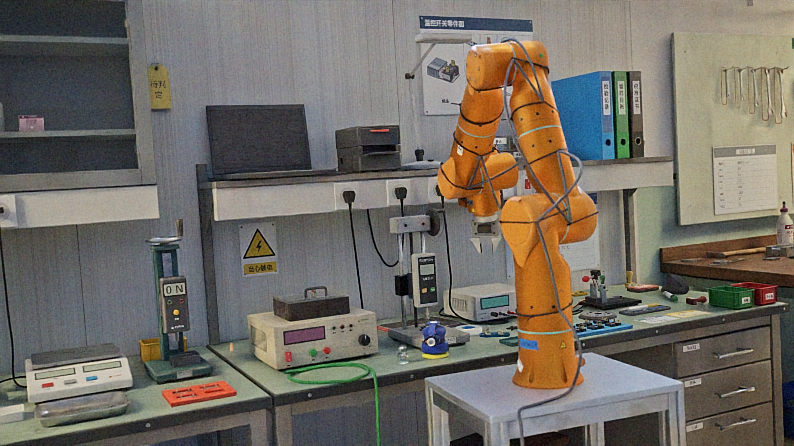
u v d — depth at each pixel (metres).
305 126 2.652
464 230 2.981
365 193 2.511
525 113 1.822
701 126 3.448
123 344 2.456
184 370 2.086
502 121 3.041
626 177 2.978
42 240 2.348
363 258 2.803
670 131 3.419
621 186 2.969
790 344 3.790
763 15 3.643
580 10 3.187
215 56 2.553
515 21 3.047
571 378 1.747
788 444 3.000
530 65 1.831
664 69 3.393
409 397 2.900
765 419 2.685
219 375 2.126
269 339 2.134
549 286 1.731
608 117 2.851
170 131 2.499
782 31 3.701
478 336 2.427
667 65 3.400
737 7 3.570
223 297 2.588
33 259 2.339
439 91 2.911
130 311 2.462
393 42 2.829
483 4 2.988
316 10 2.699
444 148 2.933
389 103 2.829
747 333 2.636
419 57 2.876
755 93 3.553
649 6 3.346
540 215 1.710
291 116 2.634
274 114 2.610
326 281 2.744
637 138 2.952
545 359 1.742
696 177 3.445
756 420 2.666
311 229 2.714
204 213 2.511
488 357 2.159
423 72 2.879
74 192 2.137
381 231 2.830
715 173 3.489
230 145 2.535
